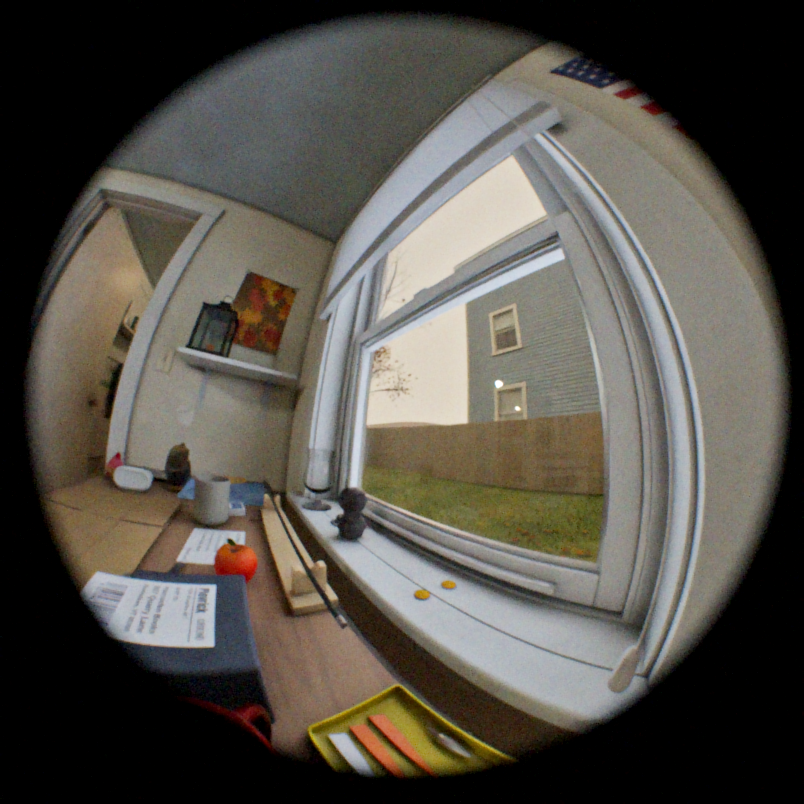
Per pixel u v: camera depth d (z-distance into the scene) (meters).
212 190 0.748
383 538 0.400
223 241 0.839
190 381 0.732
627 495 0.159
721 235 0.051
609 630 0.104
